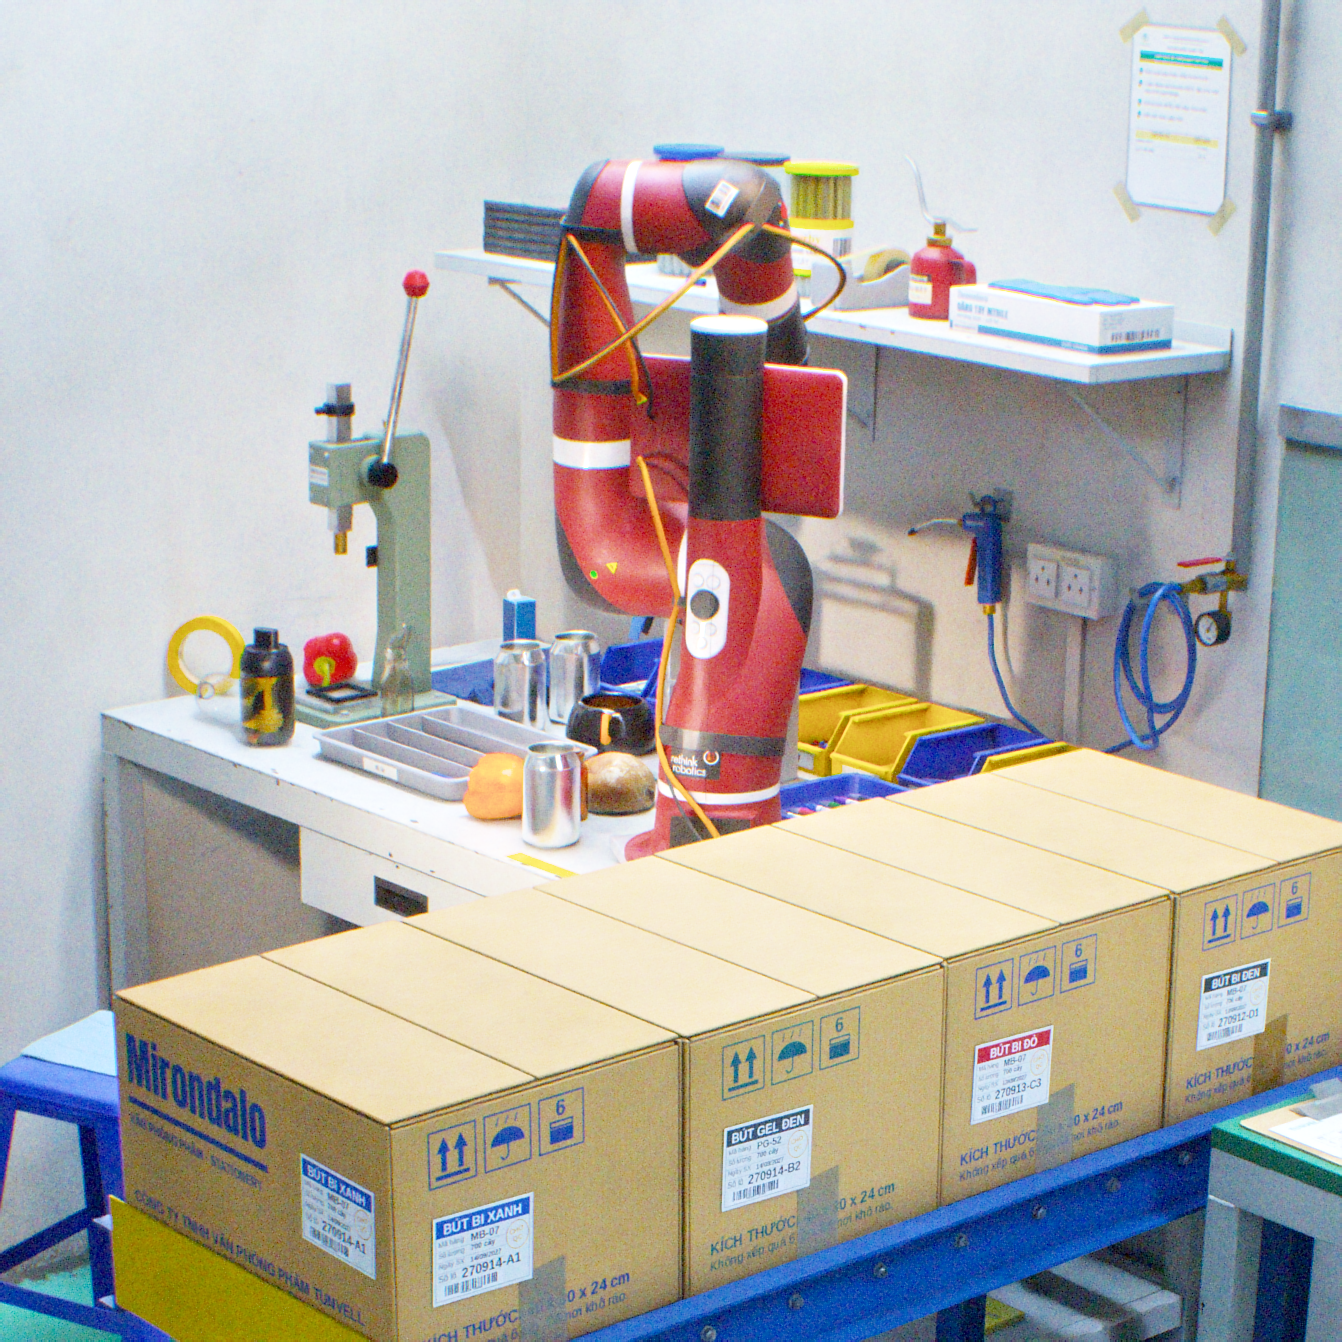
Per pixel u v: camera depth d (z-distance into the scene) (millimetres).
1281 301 3827
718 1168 2922
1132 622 4123
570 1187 2817
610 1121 2825
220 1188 2876
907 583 4390
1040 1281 4278
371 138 4549
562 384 3797
